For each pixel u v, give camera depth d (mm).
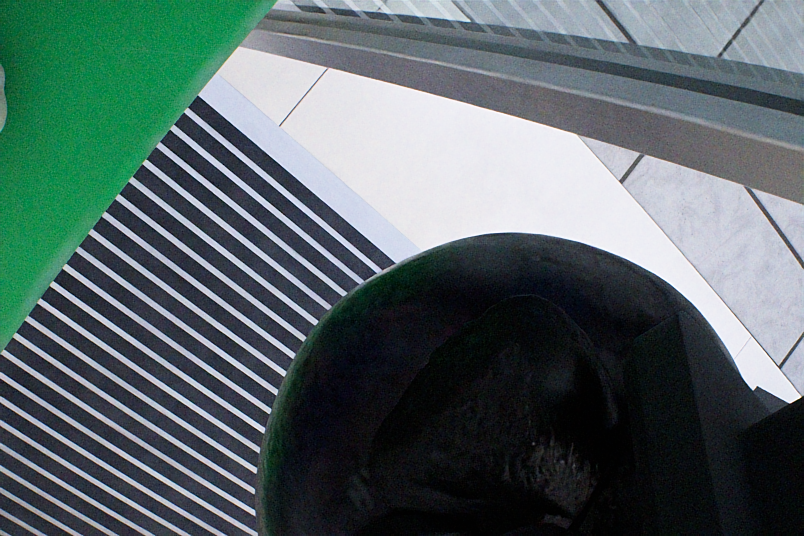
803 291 1992
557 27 1551
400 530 95
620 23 1600
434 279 109
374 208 1516
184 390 1471
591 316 103
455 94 722
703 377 86
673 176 1745
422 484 96
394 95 1470
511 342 93
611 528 96
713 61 467
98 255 1349
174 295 1419
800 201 442
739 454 83
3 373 1338
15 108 299
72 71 303
